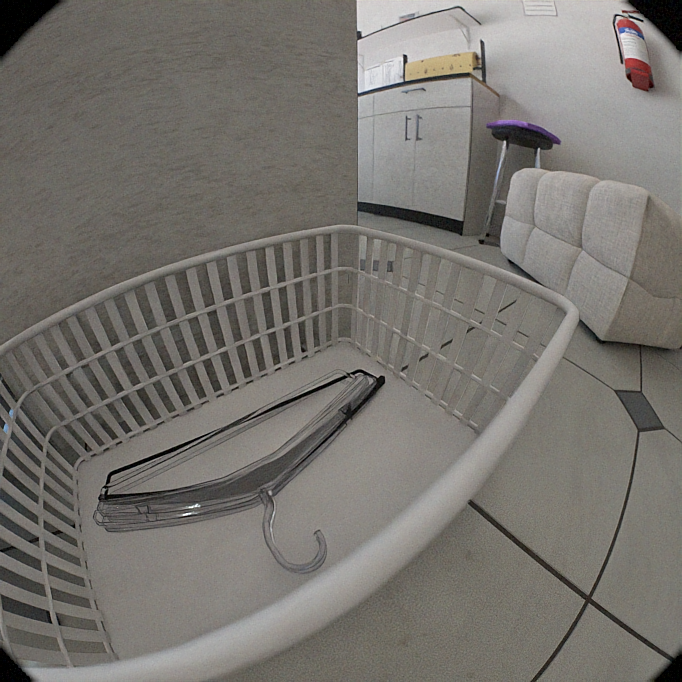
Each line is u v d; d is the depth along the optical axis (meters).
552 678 0.063
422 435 0.316
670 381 0.352
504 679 0.084
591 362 0.427
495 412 0.283
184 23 0.111
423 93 0.995
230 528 0.220
